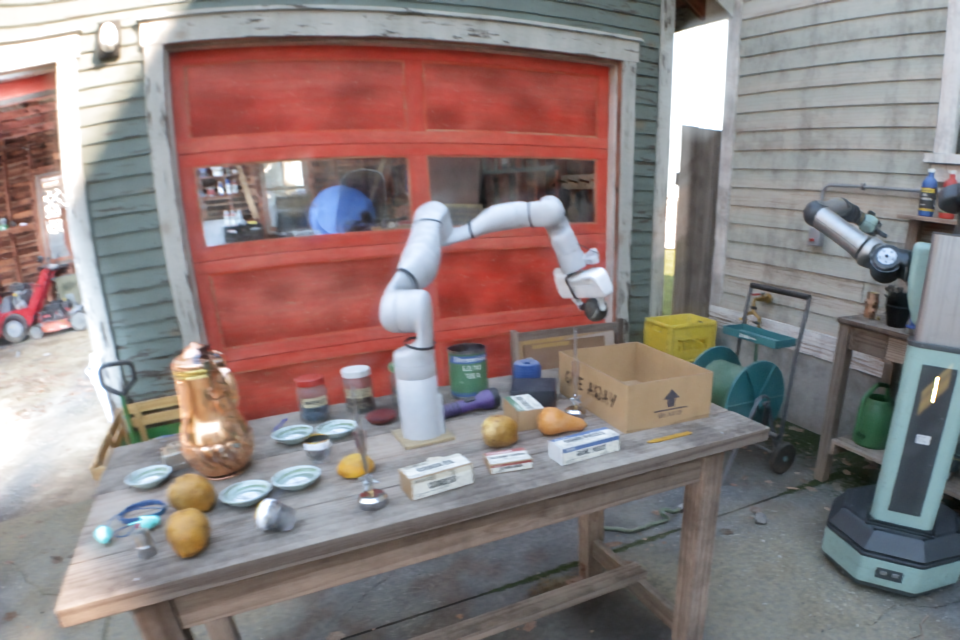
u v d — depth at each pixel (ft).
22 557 7.196
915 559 6.744
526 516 4.154
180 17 6.859
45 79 6.477
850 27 9.047
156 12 6.676
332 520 3.416
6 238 20.576
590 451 4.244
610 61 10.982
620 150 11.735
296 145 8.987
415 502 3.637
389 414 4.817
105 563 2.905
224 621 5.024
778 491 9.663
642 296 13.522
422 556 3.823
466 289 11.665
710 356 10.118
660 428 4.828
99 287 7.814
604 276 5.299
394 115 9.649
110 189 7.425
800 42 9.952
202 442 3.627
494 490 3.803
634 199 12.400
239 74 8.069
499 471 4.014
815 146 10.376
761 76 10.944
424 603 6.891
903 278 6.588
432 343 4.251
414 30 8.800
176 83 7.576
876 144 9.356
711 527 5.247
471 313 11.920
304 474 3.879
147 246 8.058
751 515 8.937
